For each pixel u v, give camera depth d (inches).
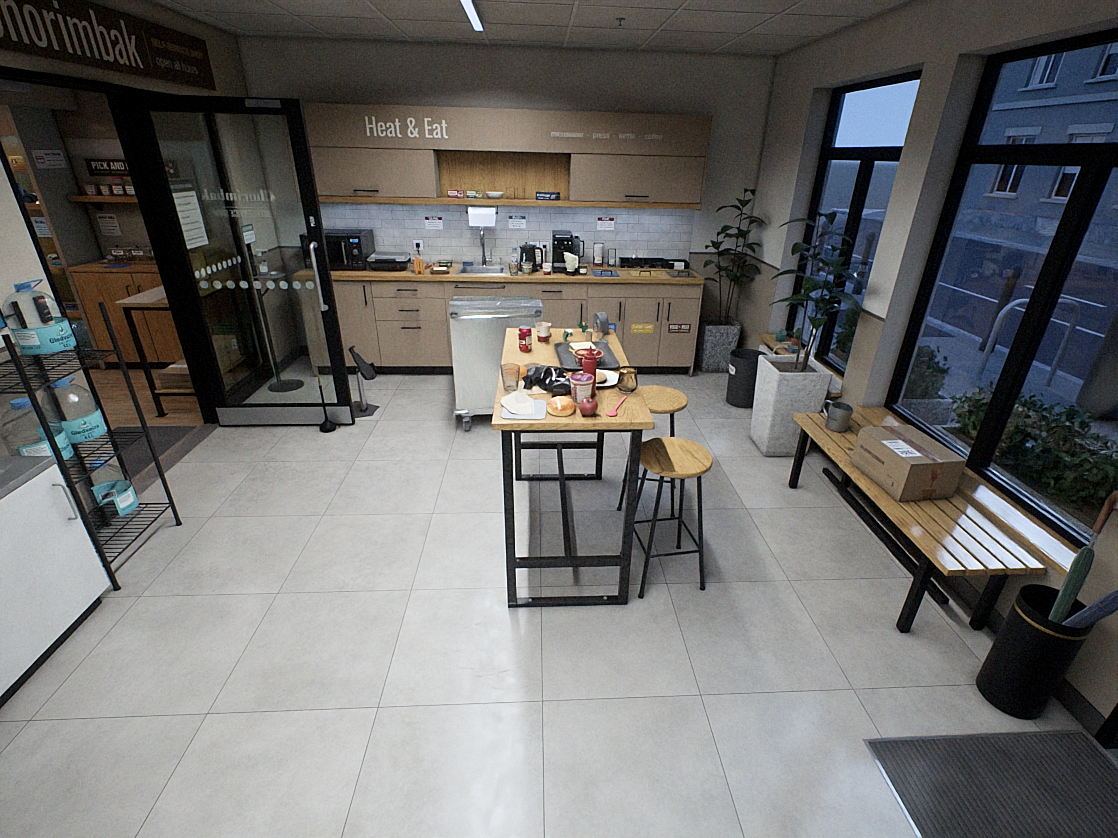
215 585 100.08
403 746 73.94
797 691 83.00
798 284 177.35
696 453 95.56
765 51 171.52
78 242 181.15
